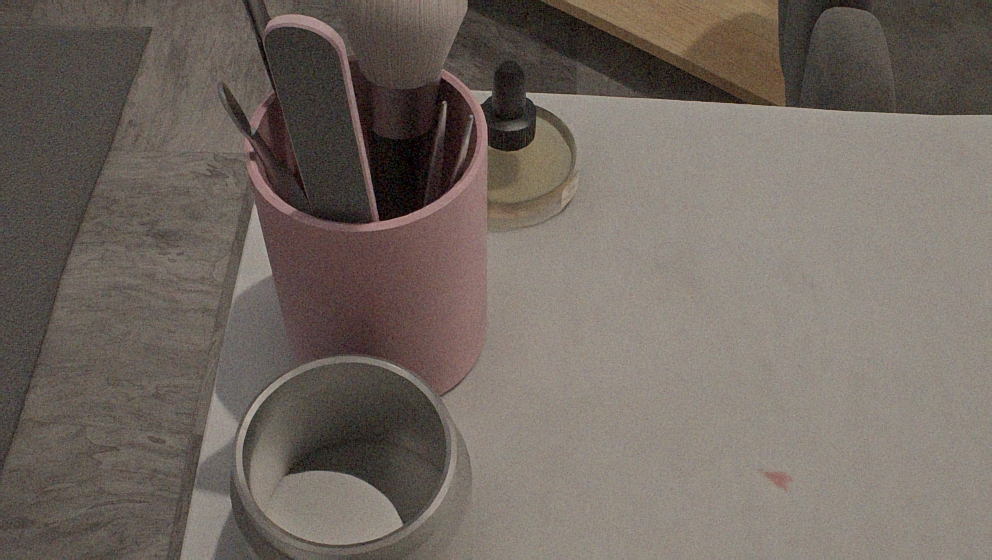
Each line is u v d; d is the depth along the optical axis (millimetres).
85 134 1508
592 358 410
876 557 363
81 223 1421
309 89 267
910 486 378
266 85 1566
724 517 373
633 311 422
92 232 1413
